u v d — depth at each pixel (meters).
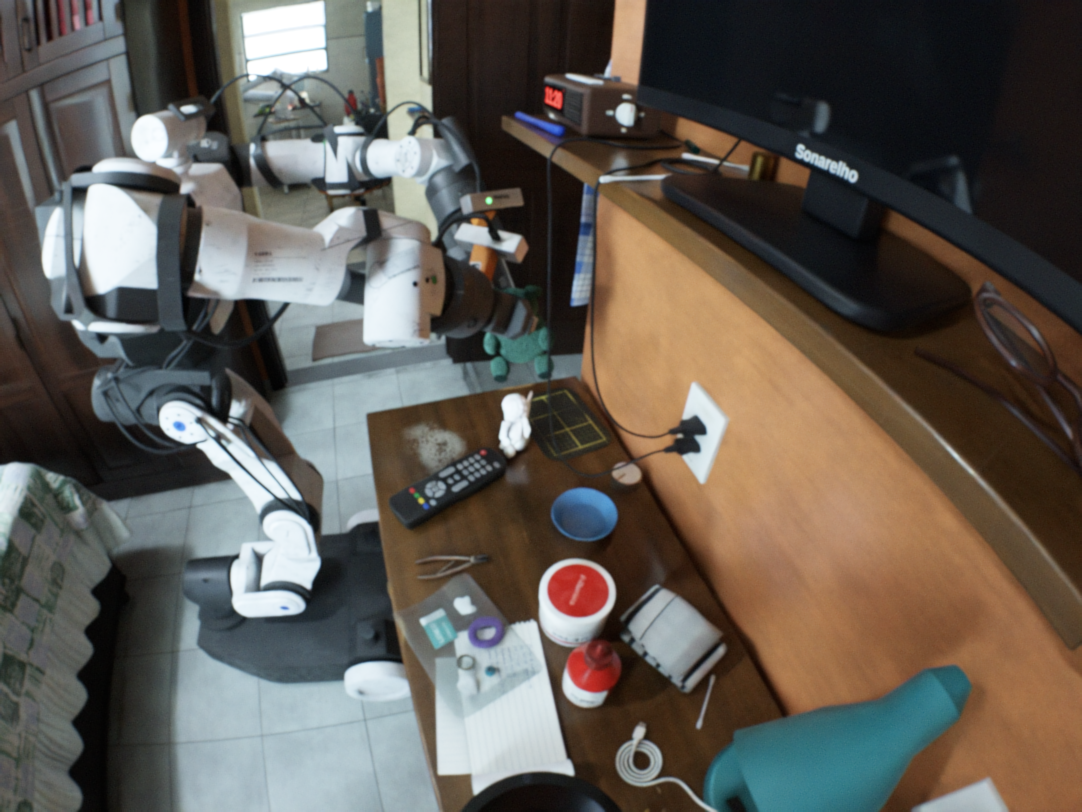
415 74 2.677
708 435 0.660
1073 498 0.144
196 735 1.132
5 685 0.660
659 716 0.548
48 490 1.062
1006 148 0.164
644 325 0.790
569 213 2.155
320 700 1.288
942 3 0.162
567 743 0.522
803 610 0.524
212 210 0.326
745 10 0.300
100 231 0.277
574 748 0.518
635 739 0.519
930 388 0.198
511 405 0.835
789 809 0.230
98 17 0.788
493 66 1.694
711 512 0.695
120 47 0.872
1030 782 0.221
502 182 2.008
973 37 0.155
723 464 0.650
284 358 2.570
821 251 0.274
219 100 1.516
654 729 0.535
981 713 0.287
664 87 0.427
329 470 1.988
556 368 2.572
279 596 1.205
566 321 2.516
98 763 0.896
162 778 1.003
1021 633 0.260
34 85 0.801
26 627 0.813
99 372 0.778
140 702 1.165
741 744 0.286
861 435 0.419
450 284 0.522
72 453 1.544
